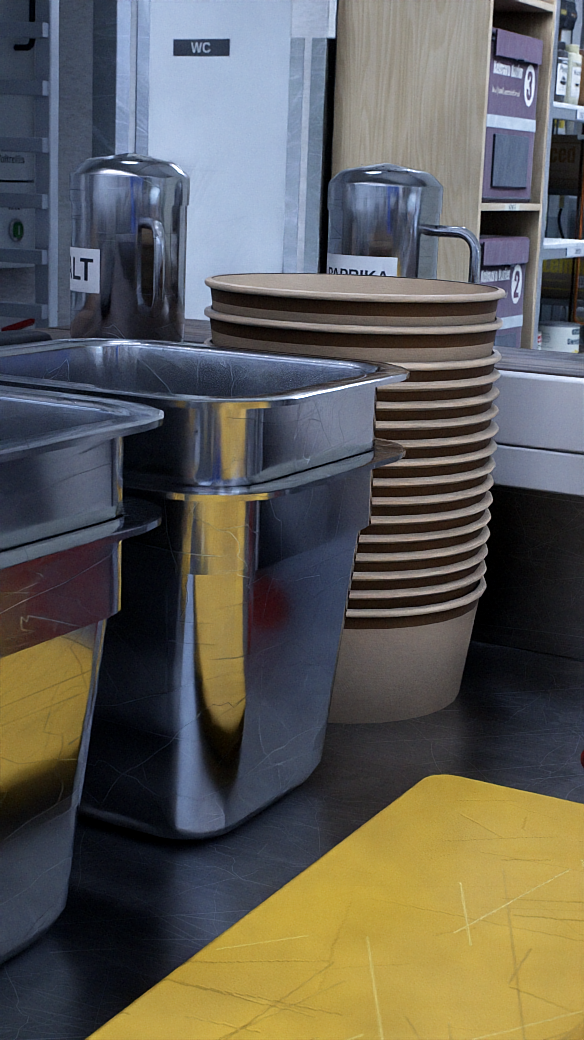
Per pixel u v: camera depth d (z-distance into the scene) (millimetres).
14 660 484
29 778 506
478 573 798
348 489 648
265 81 4698
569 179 4963
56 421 547
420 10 3880
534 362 918
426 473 751
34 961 533
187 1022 460
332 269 964
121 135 2798
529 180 4211
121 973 527
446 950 509
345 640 761
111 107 2777
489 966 500
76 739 525
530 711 804
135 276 910
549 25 4170
